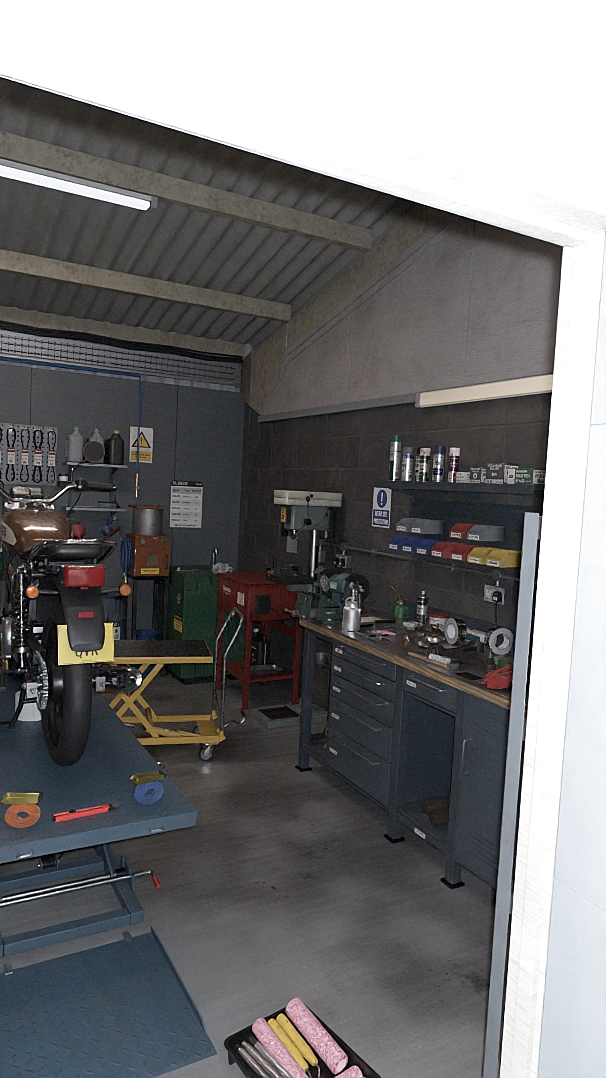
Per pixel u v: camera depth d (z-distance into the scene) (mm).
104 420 6015
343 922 2731
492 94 792
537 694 1041
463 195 843
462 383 3986
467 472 3658
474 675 2991
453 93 767
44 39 590
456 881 3022
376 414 4744
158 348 6149
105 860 2872
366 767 3580
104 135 3817
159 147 3934
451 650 3305
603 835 882
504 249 3738
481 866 2857
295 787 3937
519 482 3327
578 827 915
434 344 4232
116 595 5580
